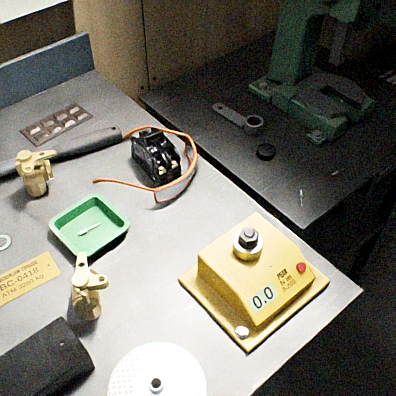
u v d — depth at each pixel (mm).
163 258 734
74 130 929
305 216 943
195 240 757
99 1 988
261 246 650
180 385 606
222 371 620
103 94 1004
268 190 988
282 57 1125
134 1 1045
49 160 856
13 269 718
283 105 1144
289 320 667
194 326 661
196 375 614
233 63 1291
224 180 843
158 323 663
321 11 973
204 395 597
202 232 767
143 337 650
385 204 1398
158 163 808
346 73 1263
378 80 1243
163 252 742
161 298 689
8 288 696
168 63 1227
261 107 1168
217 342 645
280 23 1077
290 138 1094
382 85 1228
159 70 1221
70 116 951
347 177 1013
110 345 642
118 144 903
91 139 874
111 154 885
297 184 1000
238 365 625
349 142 1086
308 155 1057
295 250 672
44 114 960
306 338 650
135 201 810
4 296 688
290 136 1098
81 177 846
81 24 993
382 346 1600
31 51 955
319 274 705
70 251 742
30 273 713
